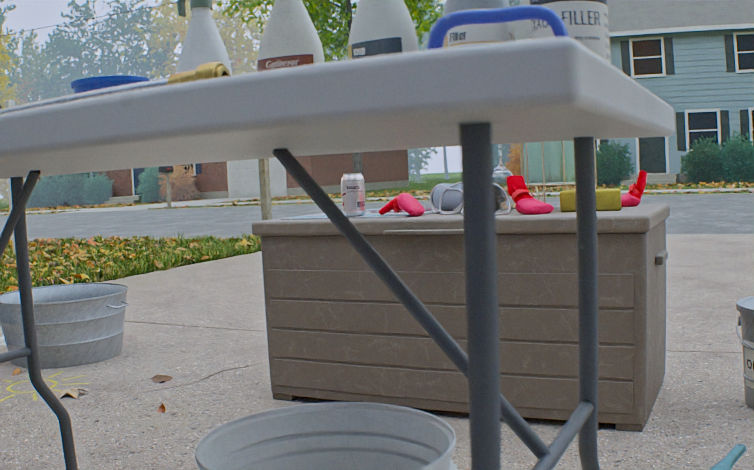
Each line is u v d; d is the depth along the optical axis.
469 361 0.575
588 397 0.927
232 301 4.312
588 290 0.915
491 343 0.567
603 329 1.863
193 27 1.135
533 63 0.431
